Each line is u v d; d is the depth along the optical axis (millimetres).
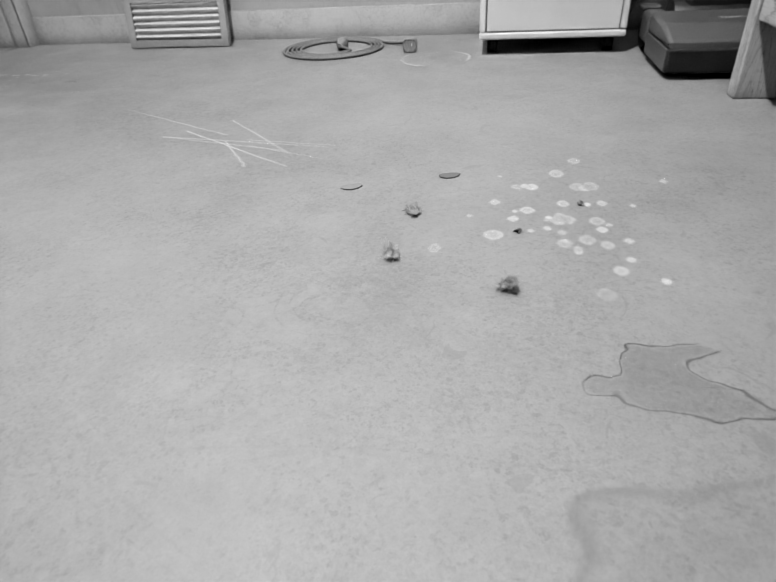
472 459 421
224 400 486
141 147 1052
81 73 1616
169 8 1836
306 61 1597
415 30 1827
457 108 1152
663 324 541
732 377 478
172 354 542
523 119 1072
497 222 732
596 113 1079
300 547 370
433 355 521
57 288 653
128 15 1852
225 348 545
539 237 693
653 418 445
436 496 396
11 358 550
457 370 502
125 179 923
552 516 379
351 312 584
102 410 484
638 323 544
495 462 417
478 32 1801
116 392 502
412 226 735
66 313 609
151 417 474
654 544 359
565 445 427
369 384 493
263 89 1362
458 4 1767
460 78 1351
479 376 494
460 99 1205
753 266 616
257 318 583
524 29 1483
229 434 454
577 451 422
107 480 423
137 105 1299
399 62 1526
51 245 743
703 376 480
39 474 431
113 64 1699
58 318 602
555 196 787
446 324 558
